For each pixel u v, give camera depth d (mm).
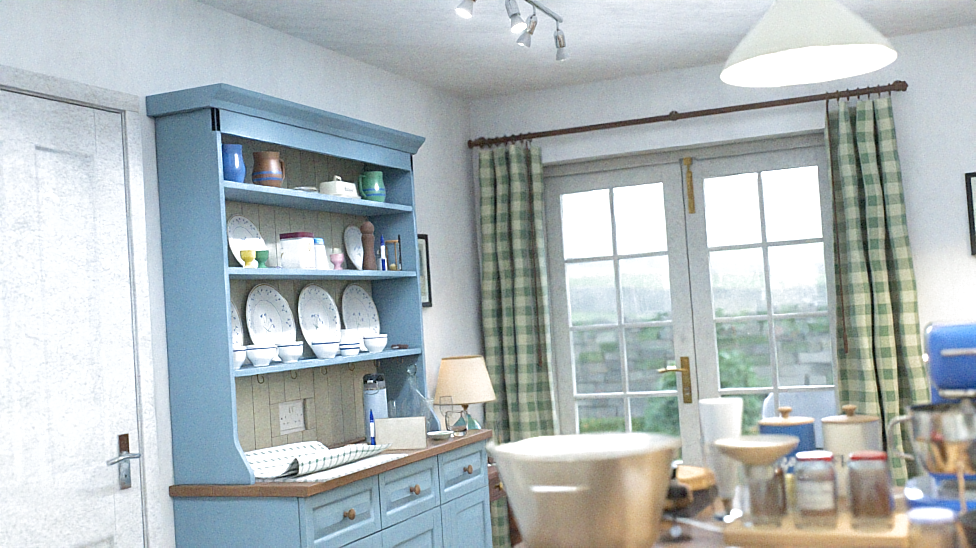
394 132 4128
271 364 3518
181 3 3462
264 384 3678
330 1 3639
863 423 2229
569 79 5125
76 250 2914
